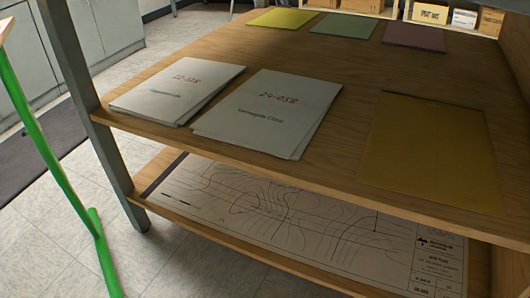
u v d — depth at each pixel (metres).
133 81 0.855
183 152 1.066
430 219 0.430
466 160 0.511
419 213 0.436
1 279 0.880
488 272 0.632
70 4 1.816
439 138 0.565
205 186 0.931
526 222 0.396
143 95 0.752
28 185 1.258
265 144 0.574
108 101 0.772
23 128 1.650
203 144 0.600
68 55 0.633
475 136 0.563
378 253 0.713
